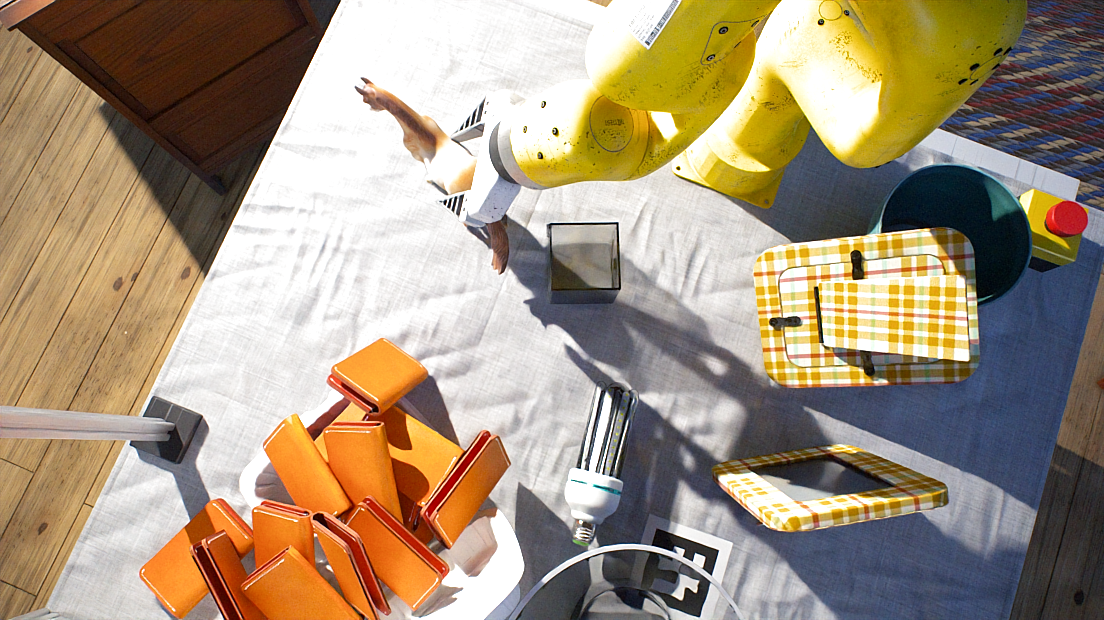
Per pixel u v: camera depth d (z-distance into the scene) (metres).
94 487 1.601
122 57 1.197
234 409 0.826
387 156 0.880
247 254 0.857
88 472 1.606
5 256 1.688
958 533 0.811
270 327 0.843
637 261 0.861
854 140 0.574
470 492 0.739
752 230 0.869
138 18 1.150
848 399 0.836
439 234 0.864
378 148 0.882
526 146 0.572
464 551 0.756
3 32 1.785
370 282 0.853
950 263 0.719
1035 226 0.818
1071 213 0.795
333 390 0.798
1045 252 0.817
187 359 0.835
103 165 1.729
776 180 0.875
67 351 1.652
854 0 0.449
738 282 0.858
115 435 0.701
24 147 1.735
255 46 1.366
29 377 1.641
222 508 0.789
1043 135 1.760
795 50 0.622
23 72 1.768
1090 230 0.874
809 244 0.771
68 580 0.792
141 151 1.736
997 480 0.822
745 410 0.832
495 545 0.742
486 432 0.756
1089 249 0.870
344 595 0.753
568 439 0.824
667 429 0.827
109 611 0.787
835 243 0.759
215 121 1.481
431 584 0.705
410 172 0.877
